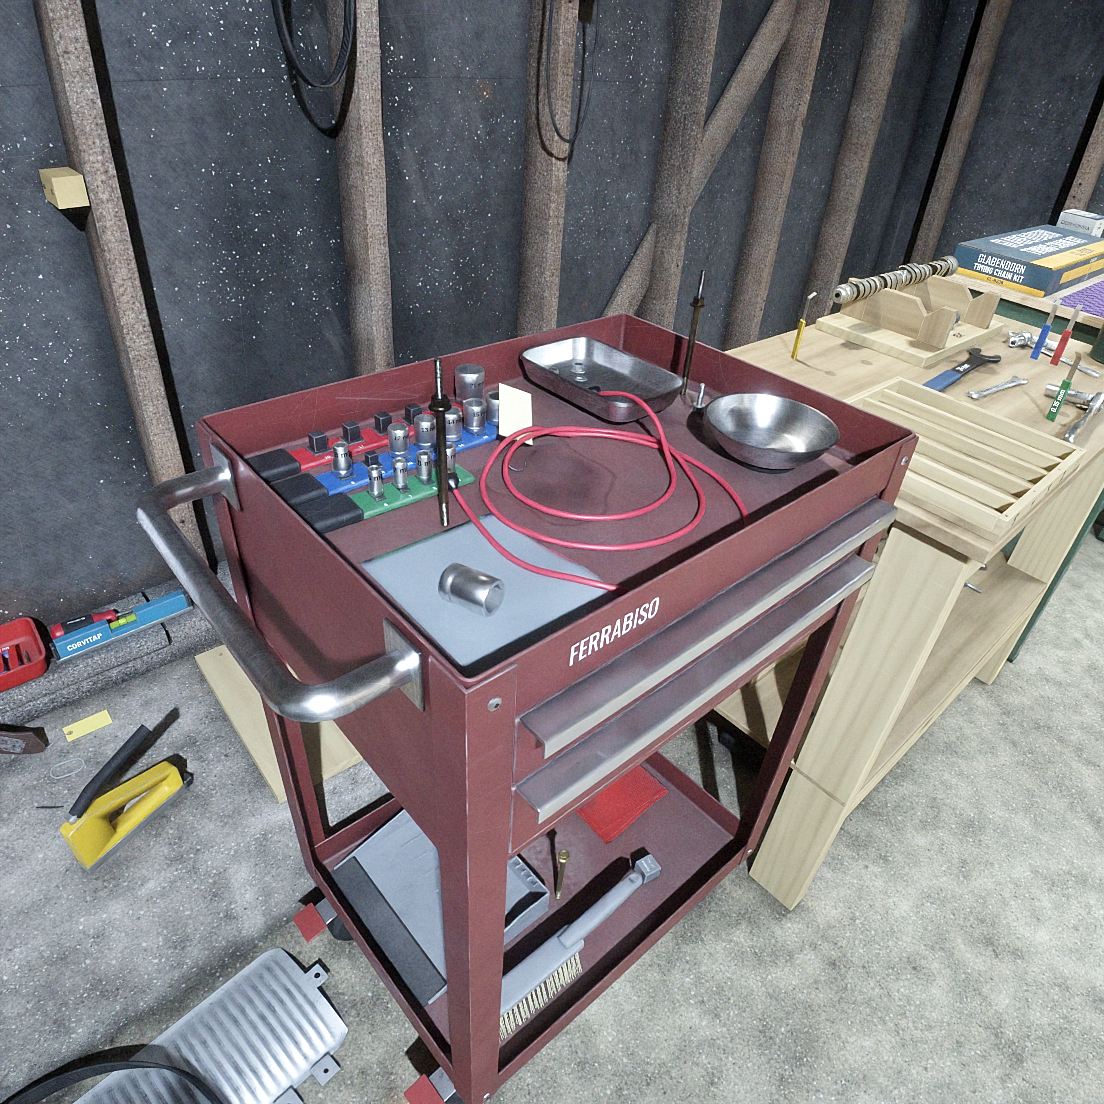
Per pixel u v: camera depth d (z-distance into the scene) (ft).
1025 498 2.503
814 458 2.272
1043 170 6.982
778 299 7.534
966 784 4.683
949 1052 3.361
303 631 2.050
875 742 3.103
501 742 1.484
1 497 3.597
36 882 3.126
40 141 3.013
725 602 1.869
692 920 3.858
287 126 3.663
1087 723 5.177
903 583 2.745
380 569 1.832
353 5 3.122
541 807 1.615
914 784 4.664
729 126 5.711
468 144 4.391
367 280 4.125
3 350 3.300
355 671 1.415
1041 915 3.955
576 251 5.388
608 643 1.598
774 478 2.340
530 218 4.859
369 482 2.032
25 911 3.017
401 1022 3.357
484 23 4.080
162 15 3.080
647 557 1.948
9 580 3.816
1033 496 2.519
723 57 5.410
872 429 2.423
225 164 3.562
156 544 1.733
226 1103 2.981
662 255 5.784
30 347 3.372
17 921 2.978
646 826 3.794
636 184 5.465
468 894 1.728
